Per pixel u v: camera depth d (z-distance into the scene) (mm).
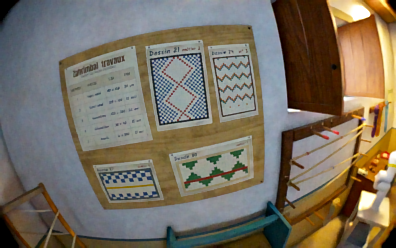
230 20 578
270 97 675
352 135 878
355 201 985
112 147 592
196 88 600
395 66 936
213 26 560
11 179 449
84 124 550
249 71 619
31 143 517
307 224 1010
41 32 421
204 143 650
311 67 536
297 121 729
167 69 568
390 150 1192
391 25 741
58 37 456
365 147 985
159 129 608
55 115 528
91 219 660
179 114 609
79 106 532
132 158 615
